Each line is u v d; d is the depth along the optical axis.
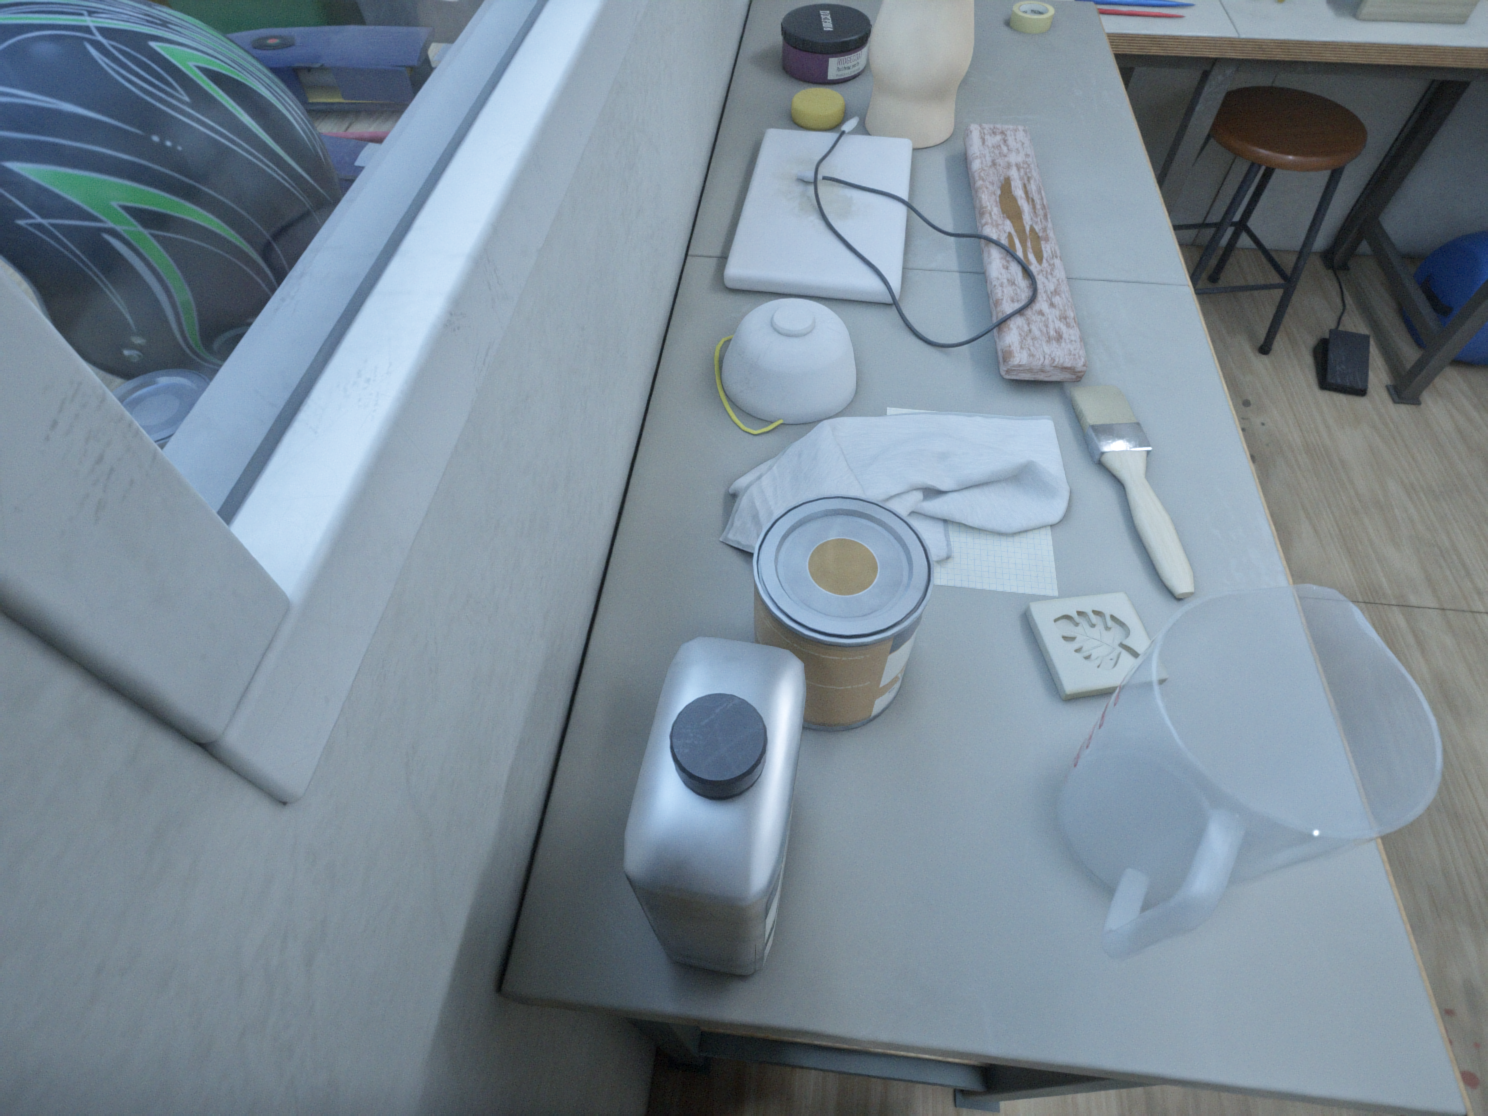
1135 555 0.595
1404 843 1.302
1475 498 1.716
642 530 0.612
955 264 0.803
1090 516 0.617
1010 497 0.623
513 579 0.413
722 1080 1.122
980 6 1.157
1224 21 1.331
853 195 0.836
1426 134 1.891
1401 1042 0.416
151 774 0.187
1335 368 1.902
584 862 0.471
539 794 0.489
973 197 0.836
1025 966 0.438
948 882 0.463
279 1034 0.246
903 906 0.456
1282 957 0.439
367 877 0.291
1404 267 1.936
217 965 0.215
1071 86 1.016
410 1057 0.339
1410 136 1.917
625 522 0.617
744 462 0.652
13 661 0.152
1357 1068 0.409
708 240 0.830
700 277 0.794
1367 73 1.357
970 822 0.483
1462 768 1.374
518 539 0.415
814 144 0.896
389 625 0.291
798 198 0.834
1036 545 0.601
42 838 0.161
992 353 0.726
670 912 0.328
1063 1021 0.422
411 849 0.324
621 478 0.632
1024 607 0.570
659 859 0.306
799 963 0.439
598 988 0.433
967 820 0.483
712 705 0.321
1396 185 1.992
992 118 0.971
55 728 0.162
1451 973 1.193
